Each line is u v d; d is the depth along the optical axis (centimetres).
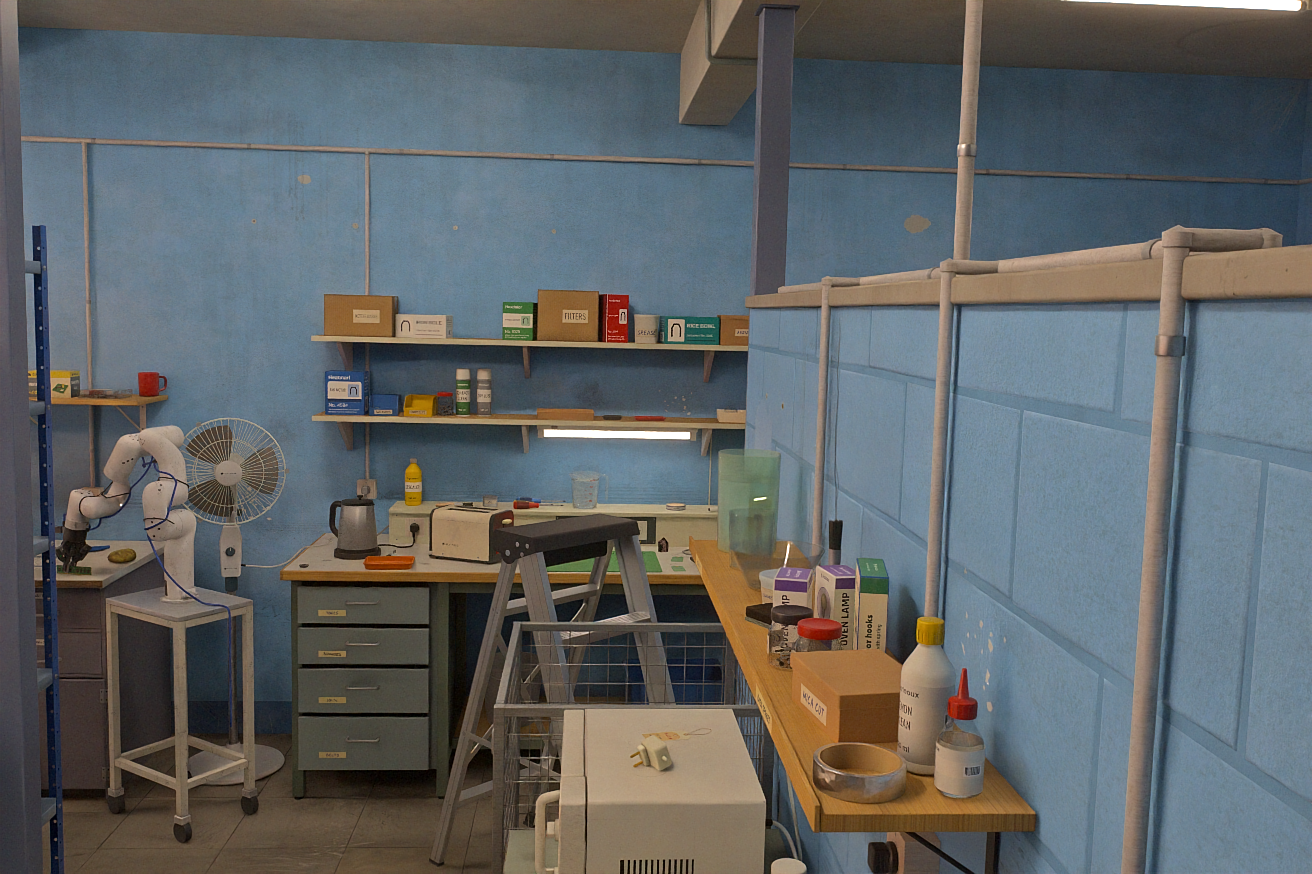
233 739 445.1
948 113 475.3
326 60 457.3
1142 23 401.4
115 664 399.2
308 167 461.1
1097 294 91.5
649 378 478.6
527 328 452.6
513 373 474.8
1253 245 78.7
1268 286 68.6
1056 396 102.3
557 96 464.5
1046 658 103.4
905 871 131.8
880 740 120.2
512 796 289.4
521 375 475.1
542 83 463.6
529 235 469.4
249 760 404.0
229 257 462.7
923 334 142.5
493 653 348.1
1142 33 415.2
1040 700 104.6
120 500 409.5
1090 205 483.0
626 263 473.1
